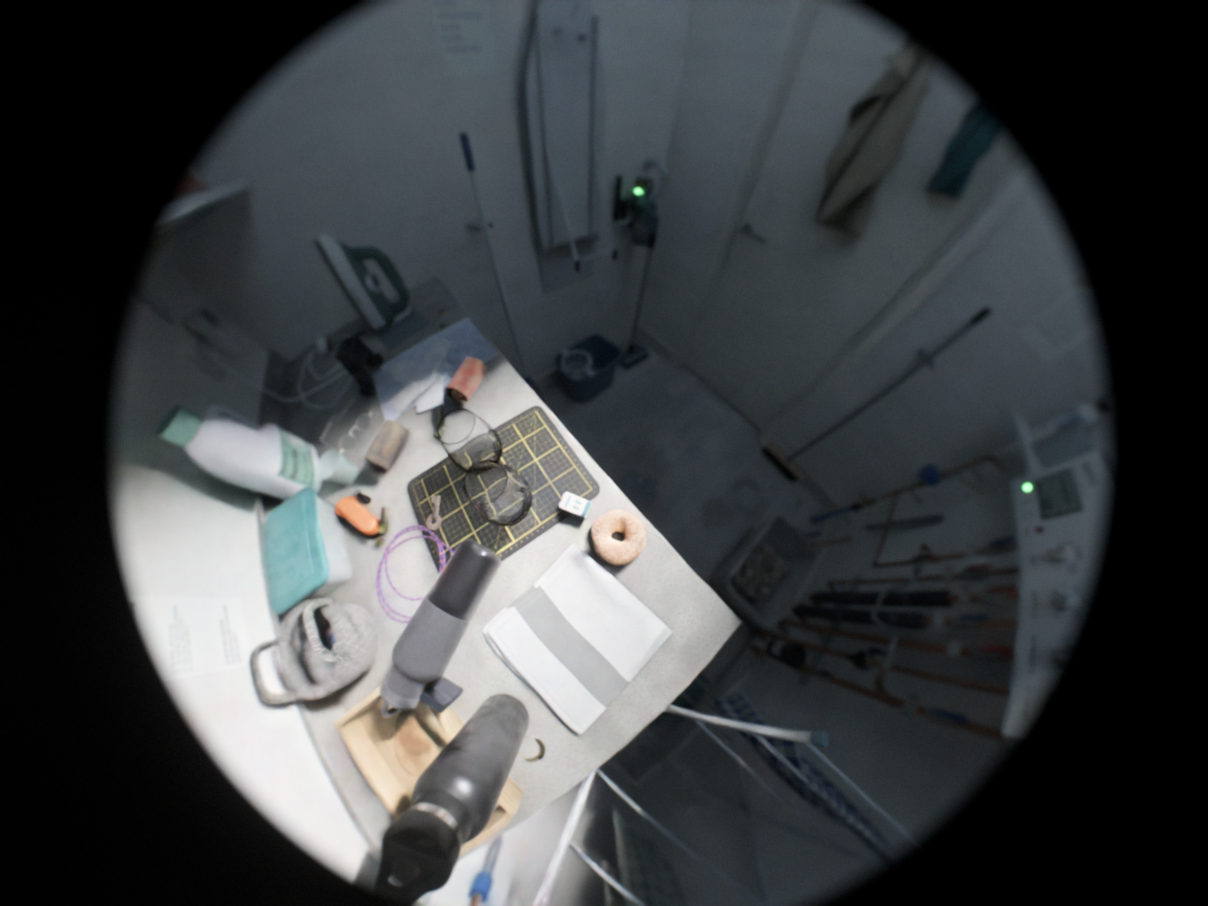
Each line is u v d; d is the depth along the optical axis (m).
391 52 0.210
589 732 0.248
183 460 0.168
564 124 0.538
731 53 0.421
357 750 0.168
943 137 0.255
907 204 0.433
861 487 1.089
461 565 0.279
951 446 0.638
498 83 0.382
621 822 0.286
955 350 0.511
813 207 0.660
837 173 0.492
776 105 0.482
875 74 0.261
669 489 1.362
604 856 0.283
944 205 0.356
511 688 0.268
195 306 0.230
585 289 1.254
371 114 0.285
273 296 0.393
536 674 0.277
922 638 0.399
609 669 0.288
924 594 0.417
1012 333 0.346
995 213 0.249
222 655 0.120
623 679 0.280
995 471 0.467
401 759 0.189
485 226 0.641
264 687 0.131
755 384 1.405
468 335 0.569
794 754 0.198
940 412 0.634
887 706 0.346
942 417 0.634
